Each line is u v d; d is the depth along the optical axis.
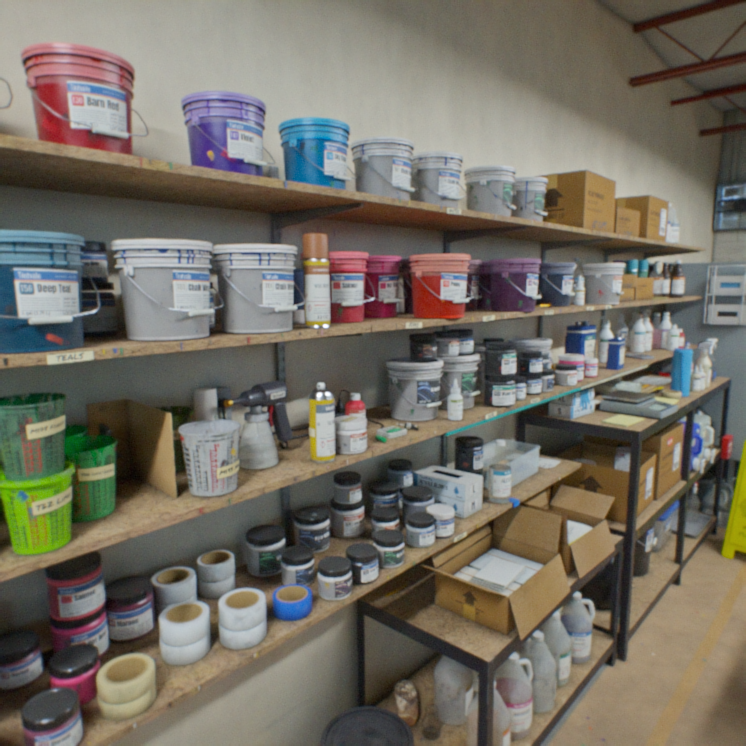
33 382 1.316
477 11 2.442
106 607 1.403
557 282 2.622
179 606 1.393
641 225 3.301
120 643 1.408
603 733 2.395
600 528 2.548
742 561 3.853
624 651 2.837
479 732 1.895
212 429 1.358
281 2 1.708
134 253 1.119
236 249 1.266
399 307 2.259
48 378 1.339
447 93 2.347
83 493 1.125
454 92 2.381
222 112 1.303
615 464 3.077
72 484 1.116
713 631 3.085
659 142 4.329
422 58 2.209
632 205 3.319
